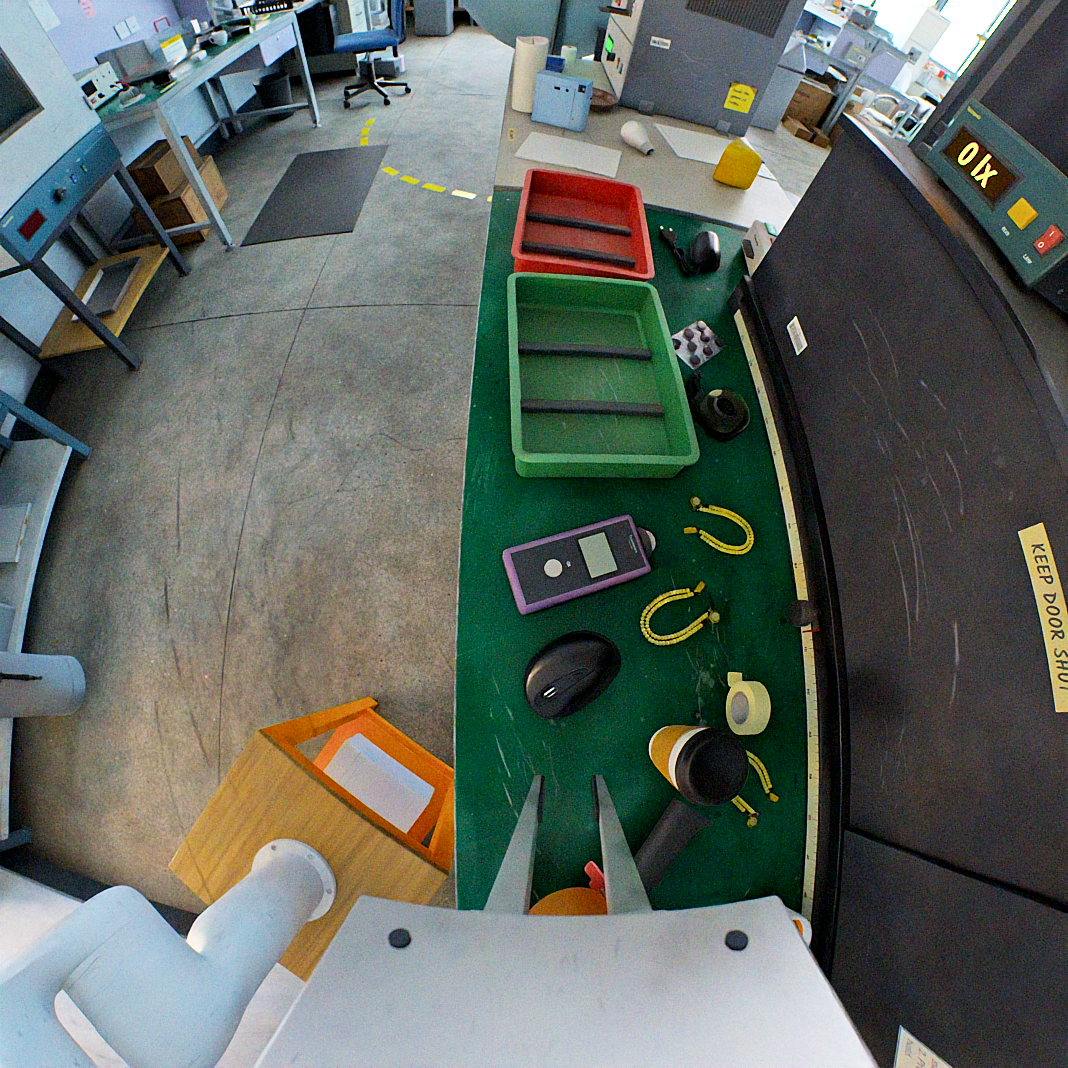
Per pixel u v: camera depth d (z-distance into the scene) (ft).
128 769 2.835
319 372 4.375
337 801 1.513
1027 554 0.617
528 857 0.446
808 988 0.171
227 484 3.862
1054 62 0.577
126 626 3.267
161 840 2.677
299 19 5.572
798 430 1.477
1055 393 0.527
